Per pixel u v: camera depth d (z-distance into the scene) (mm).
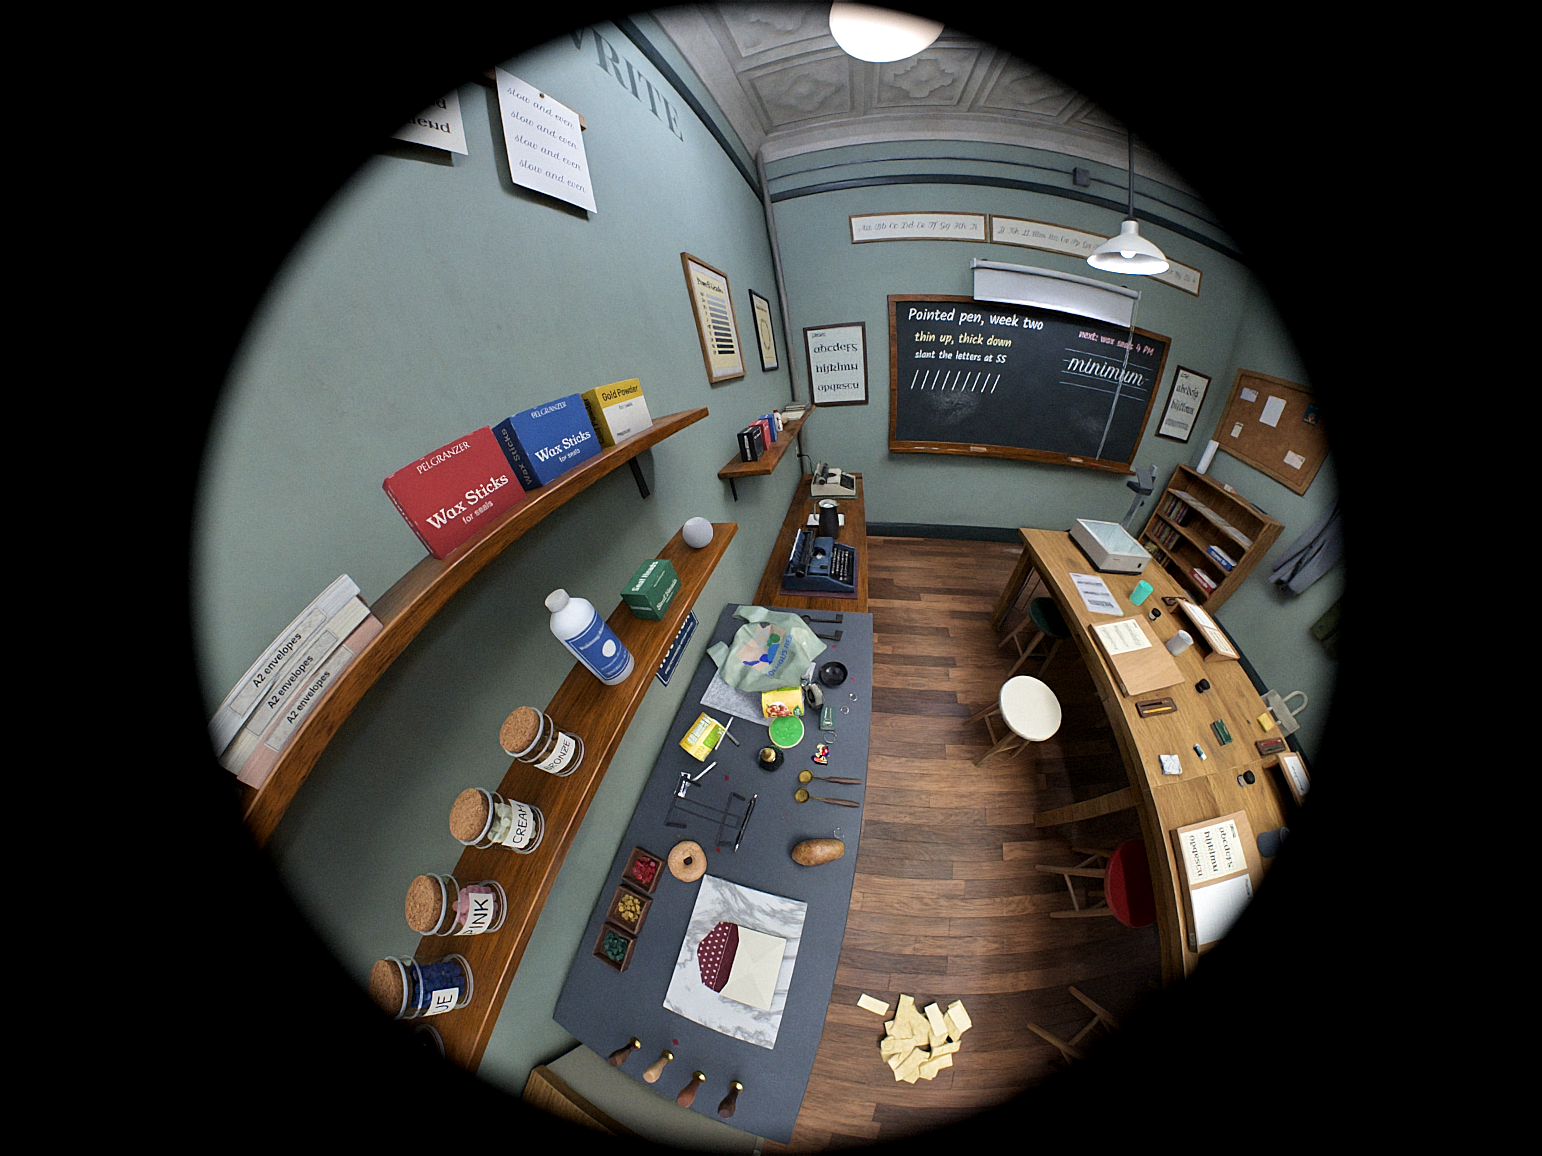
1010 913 564
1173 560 1250
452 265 144
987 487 2078
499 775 285
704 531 634
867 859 923
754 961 281
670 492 716
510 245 196
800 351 1804
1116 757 831
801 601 1278
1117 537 931
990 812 922
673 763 635
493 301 216
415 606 132
